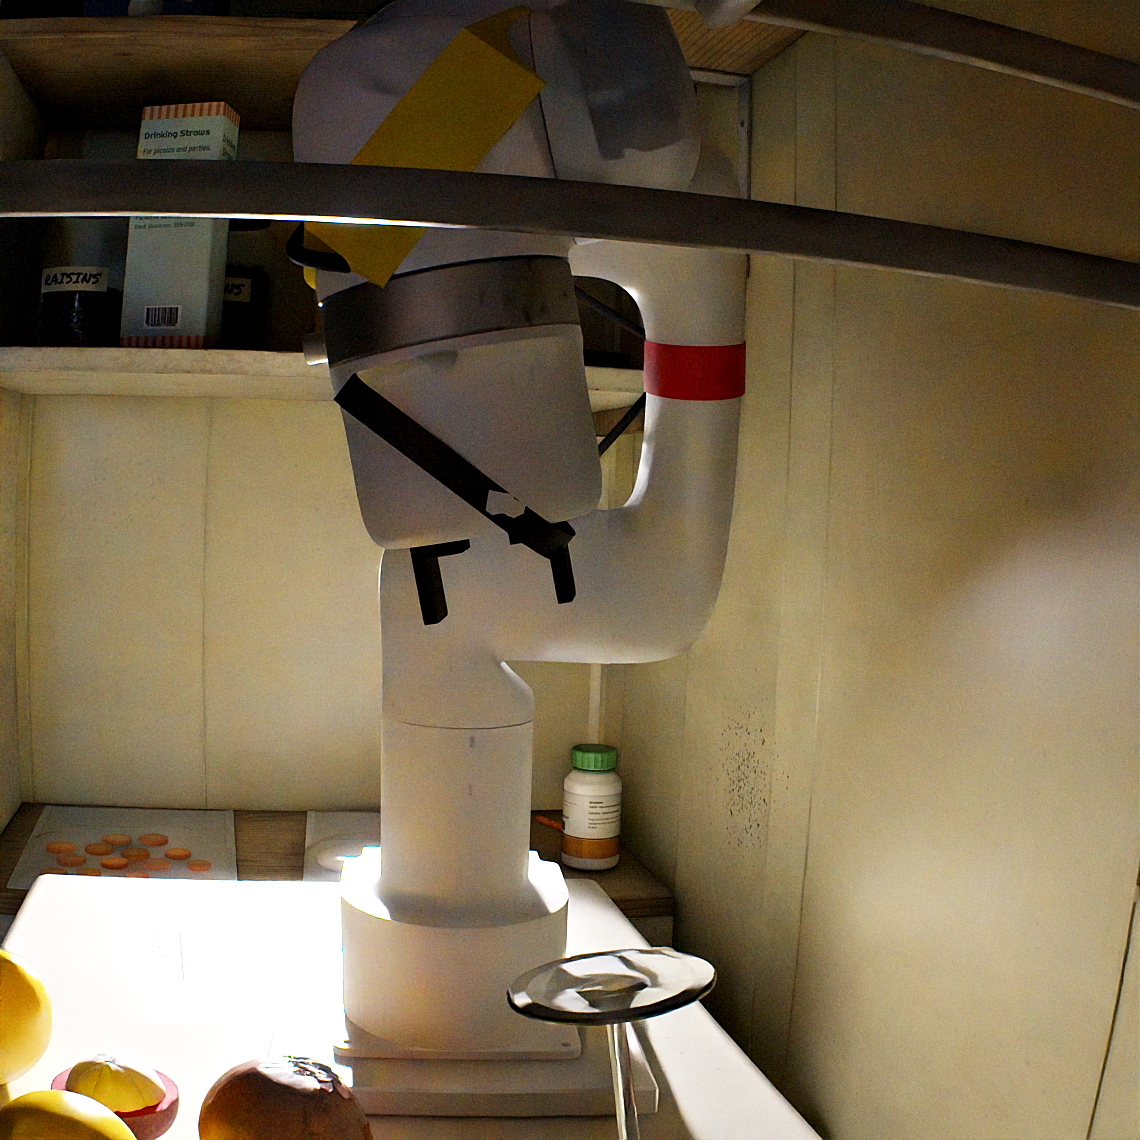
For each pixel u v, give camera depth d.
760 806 0.920
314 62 0.348
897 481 0.730
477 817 0.632
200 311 0.959
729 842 0.978
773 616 0.910
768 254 0.129
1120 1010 0.494
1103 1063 0.500
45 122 1.130
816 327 0.844
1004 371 0.616
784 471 0.896
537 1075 0.601
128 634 1.233
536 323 0.354
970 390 0.650
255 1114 0.454
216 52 0.959
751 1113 0.596
